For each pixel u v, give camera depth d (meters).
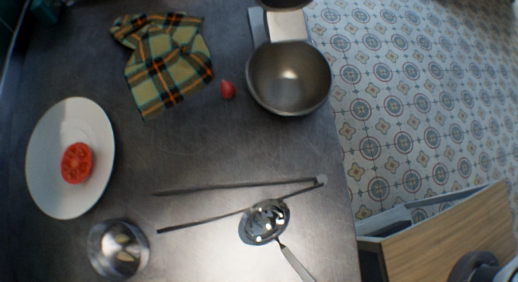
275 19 0.364
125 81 0.466
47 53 0.491
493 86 1.462
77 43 0.492
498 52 1.539
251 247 0.402
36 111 0.458
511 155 1.345
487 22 1.611
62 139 0.436
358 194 1.311
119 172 0.428
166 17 0.491
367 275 0.987
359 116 1.401
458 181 1.315
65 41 0.495
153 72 0.467
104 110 0.454
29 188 0.399
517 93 1.457
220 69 0.468
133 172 0.428
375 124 1.391
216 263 0.397
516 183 1.300
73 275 0.387
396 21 1.556
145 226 0.409
